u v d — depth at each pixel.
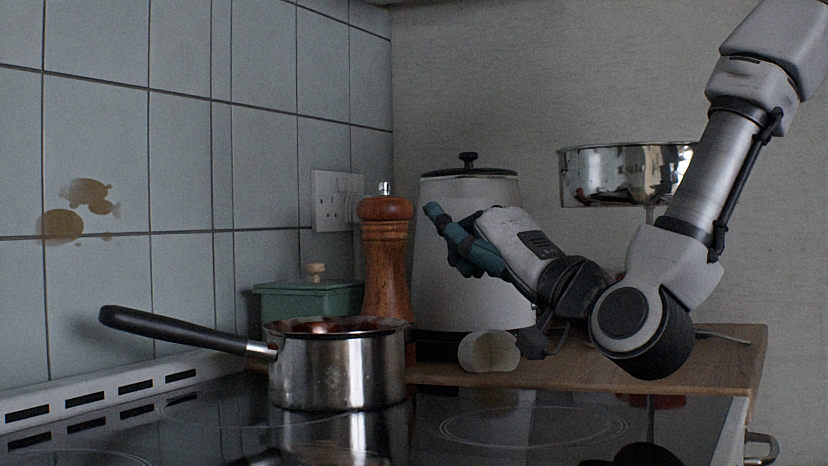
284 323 0.881
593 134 1.358
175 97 0.967
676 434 0.661
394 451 0.642
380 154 1.441
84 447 0.646
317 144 1.255
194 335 0.769
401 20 1.480
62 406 0.744
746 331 1.181
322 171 1.251
